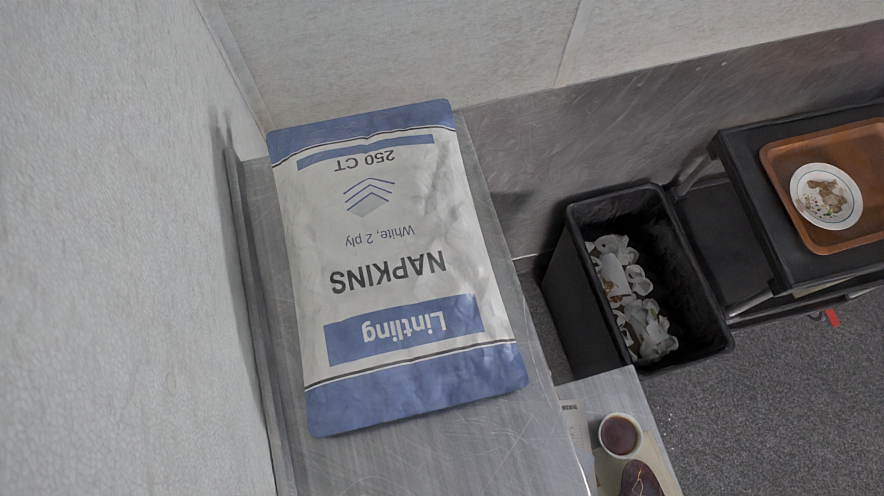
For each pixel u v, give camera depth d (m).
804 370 2.029
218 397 0.414
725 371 2.025
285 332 0.580
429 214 0.549
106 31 0.369
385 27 0.810
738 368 2.029
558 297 1.930
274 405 0.525
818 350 2.057
